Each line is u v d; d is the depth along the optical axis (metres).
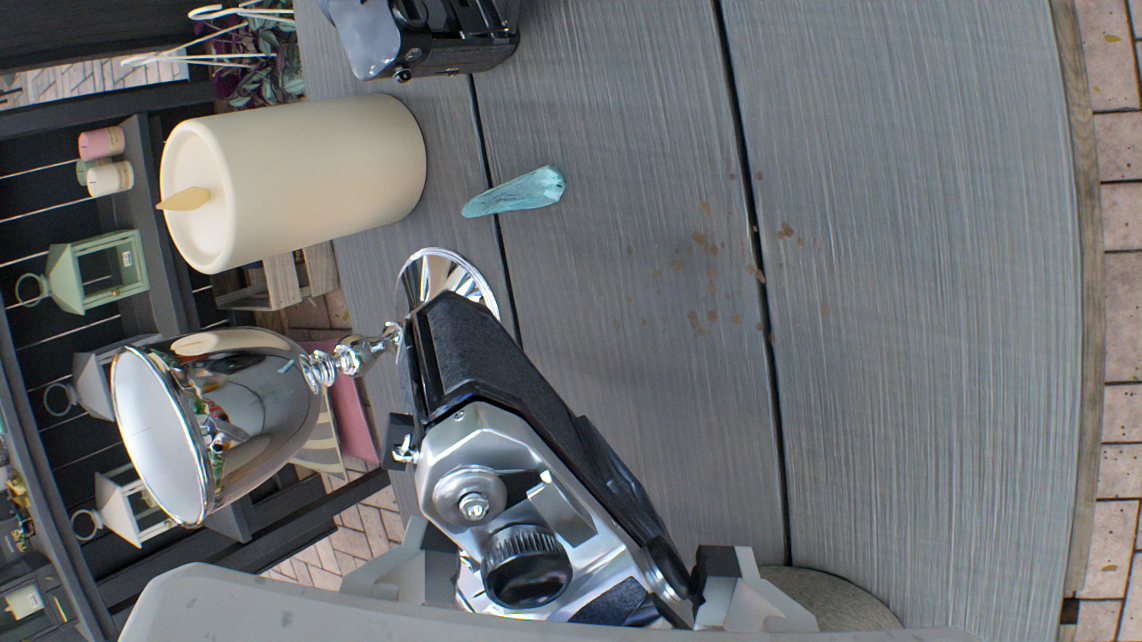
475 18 0.331
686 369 0.347
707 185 0.320
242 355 0.294
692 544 0.369
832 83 0.280
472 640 0.155
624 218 0.346
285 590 0.159
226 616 0.147
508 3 0.311
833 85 0.280
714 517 0.358
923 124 0.264
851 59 0.273
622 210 0.345
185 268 1.634
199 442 0.263
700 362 0.342
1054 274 0.249
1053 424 0.260
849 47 0.272
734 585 0.200
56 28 1.439
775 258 0.311
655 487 0.373
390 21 0.293
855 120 0.279
